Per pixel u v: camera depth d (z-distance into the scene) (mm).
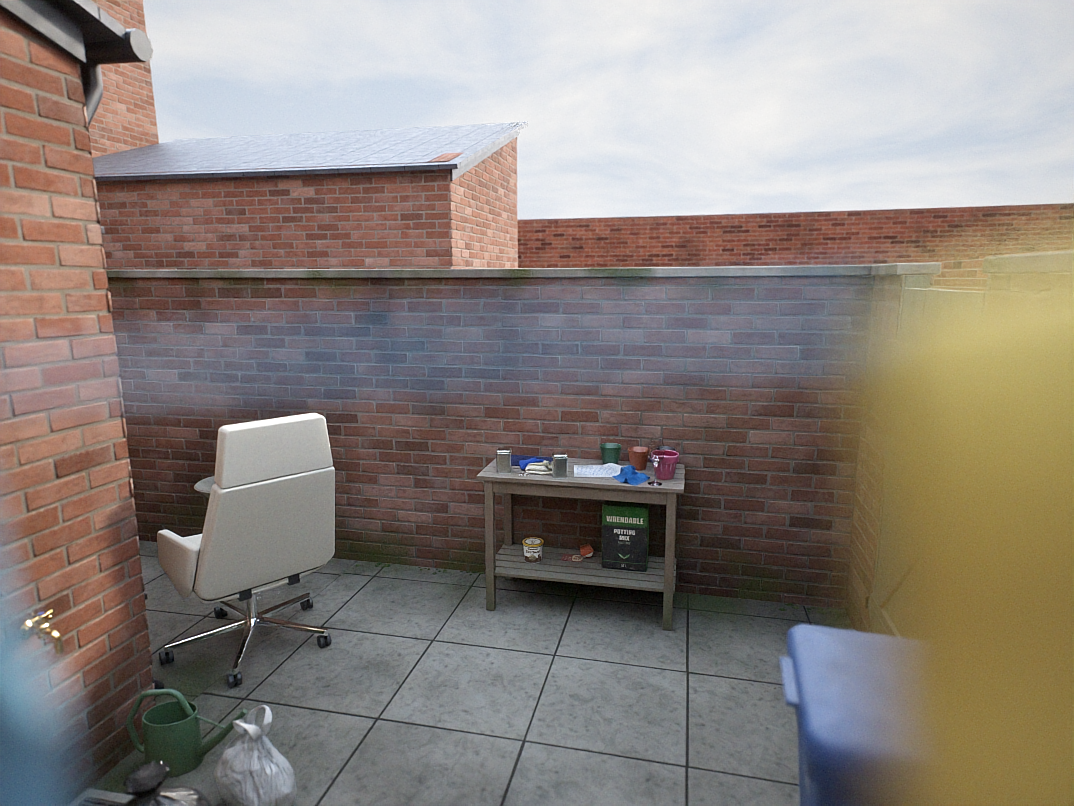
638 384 3663
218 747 2582
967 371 80
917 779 94
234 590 2920
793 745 2579
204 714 2776
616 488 3307
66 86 2200
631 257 11871
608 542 3580
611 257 11948
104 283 2357
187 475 4440
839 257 11124
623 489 3300
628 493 3327
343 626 3459
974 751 89
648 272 3517
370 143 7014
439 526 4090
